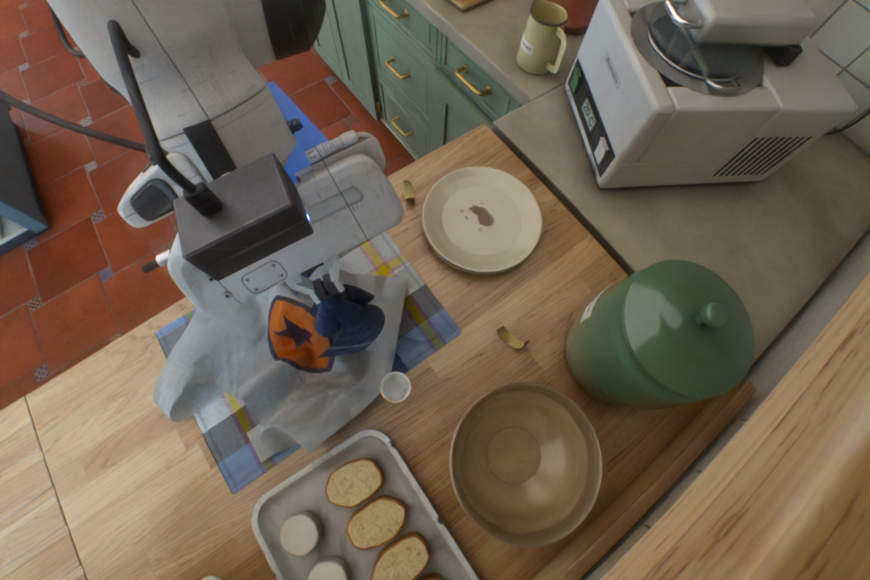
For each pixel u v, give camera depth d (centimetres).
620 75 57.6
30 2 216.8
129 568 44.7
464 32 85.2
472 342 58.0
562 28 72.0
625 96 57.0
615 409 55.1
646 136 55.6
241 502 48.4
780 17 48.5
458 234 62.8
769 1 49.6
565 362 57.4
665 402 41.0
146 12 18.3
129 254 156.6
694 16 50.4
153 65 19.6
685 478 46.9
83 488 47.8
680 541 6.3
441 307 59.6
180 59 20.1
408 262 62.2
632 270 65.3
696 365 37.2
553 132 75.1
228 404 52.9
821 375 7.4
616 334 41.8
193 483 48.9
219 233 19.6
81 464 48.8
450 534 48.3
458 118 113.7
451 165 69.7
